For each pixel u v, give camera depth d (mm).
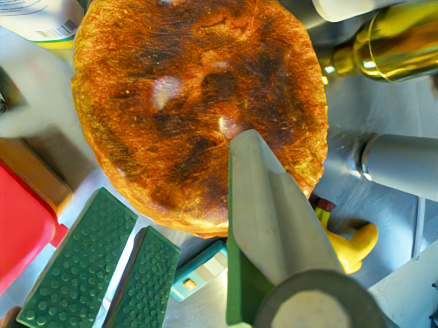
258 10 171
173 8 164
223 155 174
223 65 169
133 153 148
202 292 327
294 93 189
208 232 173
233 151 81
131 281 99
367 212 364
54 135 247
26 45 220
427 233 420
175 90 163
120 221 111
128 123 145
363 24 224
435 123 364
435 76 344
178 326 332
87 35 136
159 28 159
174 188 155
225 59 168
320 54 292
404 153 259
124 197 162
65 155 254
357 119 324
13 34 214
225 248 296
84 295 79
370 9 197
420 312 1985
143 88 150
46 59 228
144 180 152
